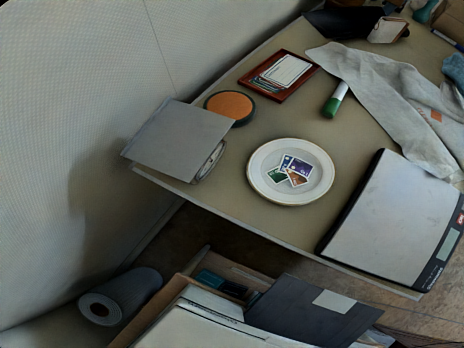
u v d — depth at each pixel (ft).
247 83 1.553
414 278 1.249
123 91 1.066
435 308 3.516
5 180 0.762
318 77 1.641
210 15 1.069
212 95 1.496
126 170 1.682
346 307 1.286
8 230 0.911
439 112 1.567
